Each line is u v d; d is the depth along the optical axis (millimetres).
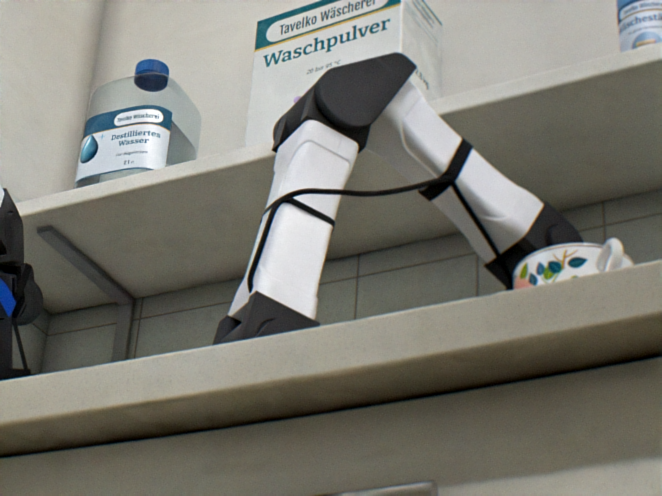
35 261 1907
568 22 1806
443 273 1701
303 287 1263
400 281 1730
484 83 1831
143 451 1025
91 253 1870
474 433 887
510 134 1550
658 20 1541
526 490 844
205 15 2199
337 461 932
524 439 864
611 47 1746
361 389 934
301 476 941
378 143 1427
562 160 1572
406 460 903
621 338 839
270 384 948
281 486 945
